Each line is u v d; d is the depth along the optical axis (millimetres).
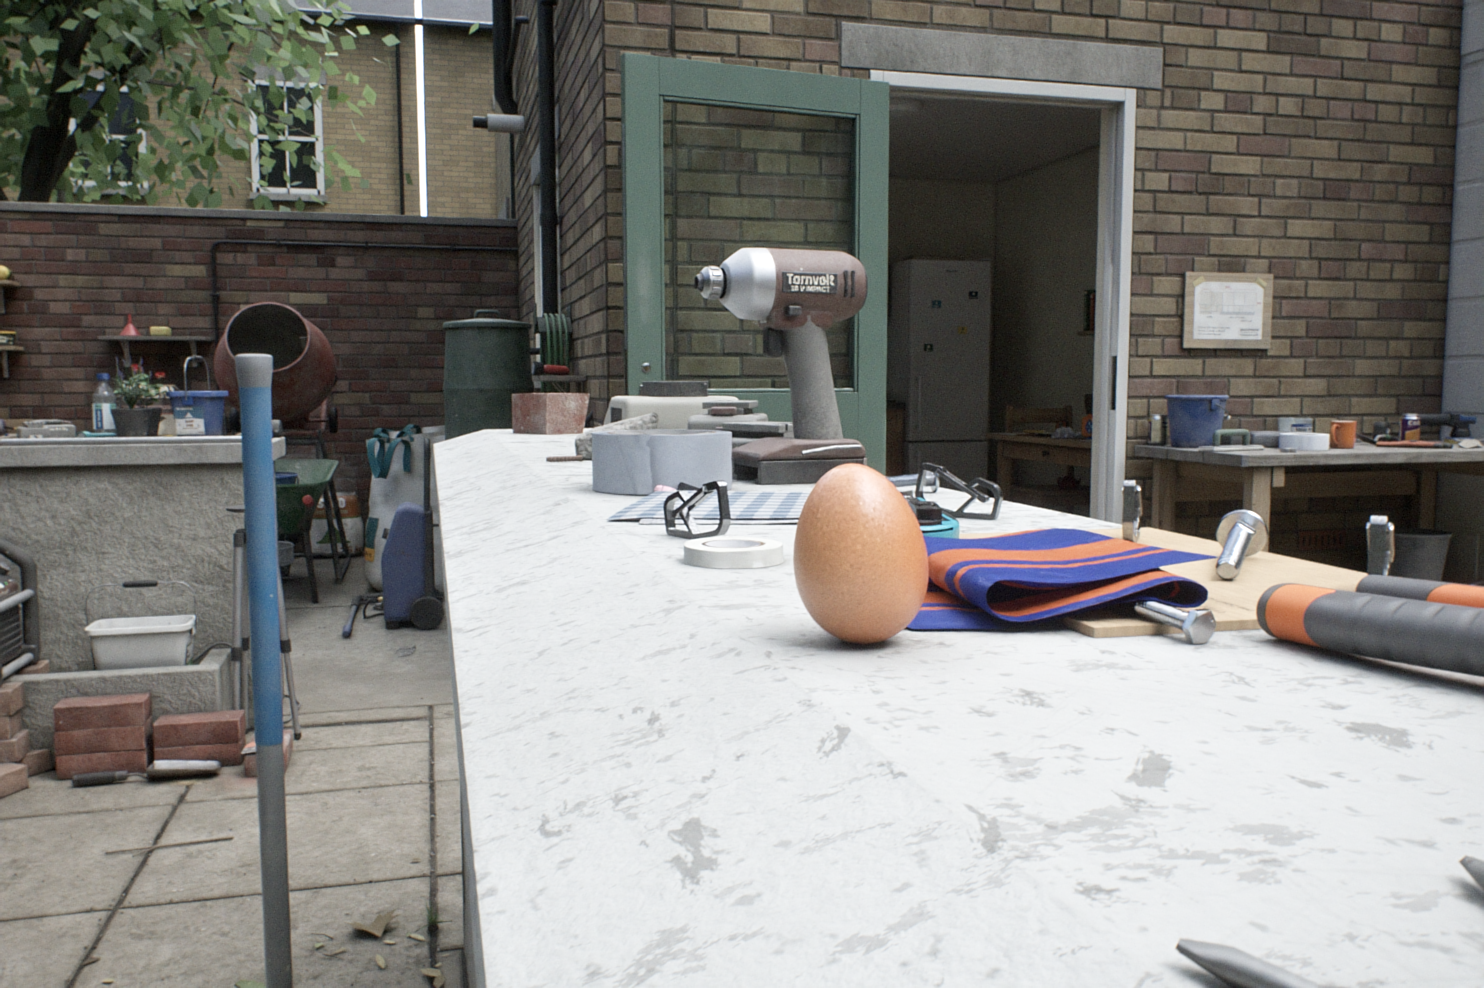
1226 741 279
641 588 506
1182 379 4447
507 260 7403
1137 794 243
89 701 3144
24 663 3244
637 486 878
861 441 4060
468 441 1912
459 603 582
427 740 3456
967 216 8082
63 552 3400
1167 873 204
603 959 214
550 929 230
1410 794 243
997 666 352
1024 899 196
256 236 7014
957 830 225
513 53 6732
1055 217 7372
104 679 3207
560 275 5174
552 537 707
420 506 5090
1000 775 255
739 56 3902
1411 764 262
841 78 3911
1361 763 262
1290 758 266
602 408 4014
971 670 348
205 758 3193
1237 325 4465
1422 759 265
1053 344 7435
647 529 682
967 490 731
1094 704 311
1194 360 4448
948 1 4068
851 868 222
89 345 6838
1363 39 4513
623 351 3894
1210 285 4419
